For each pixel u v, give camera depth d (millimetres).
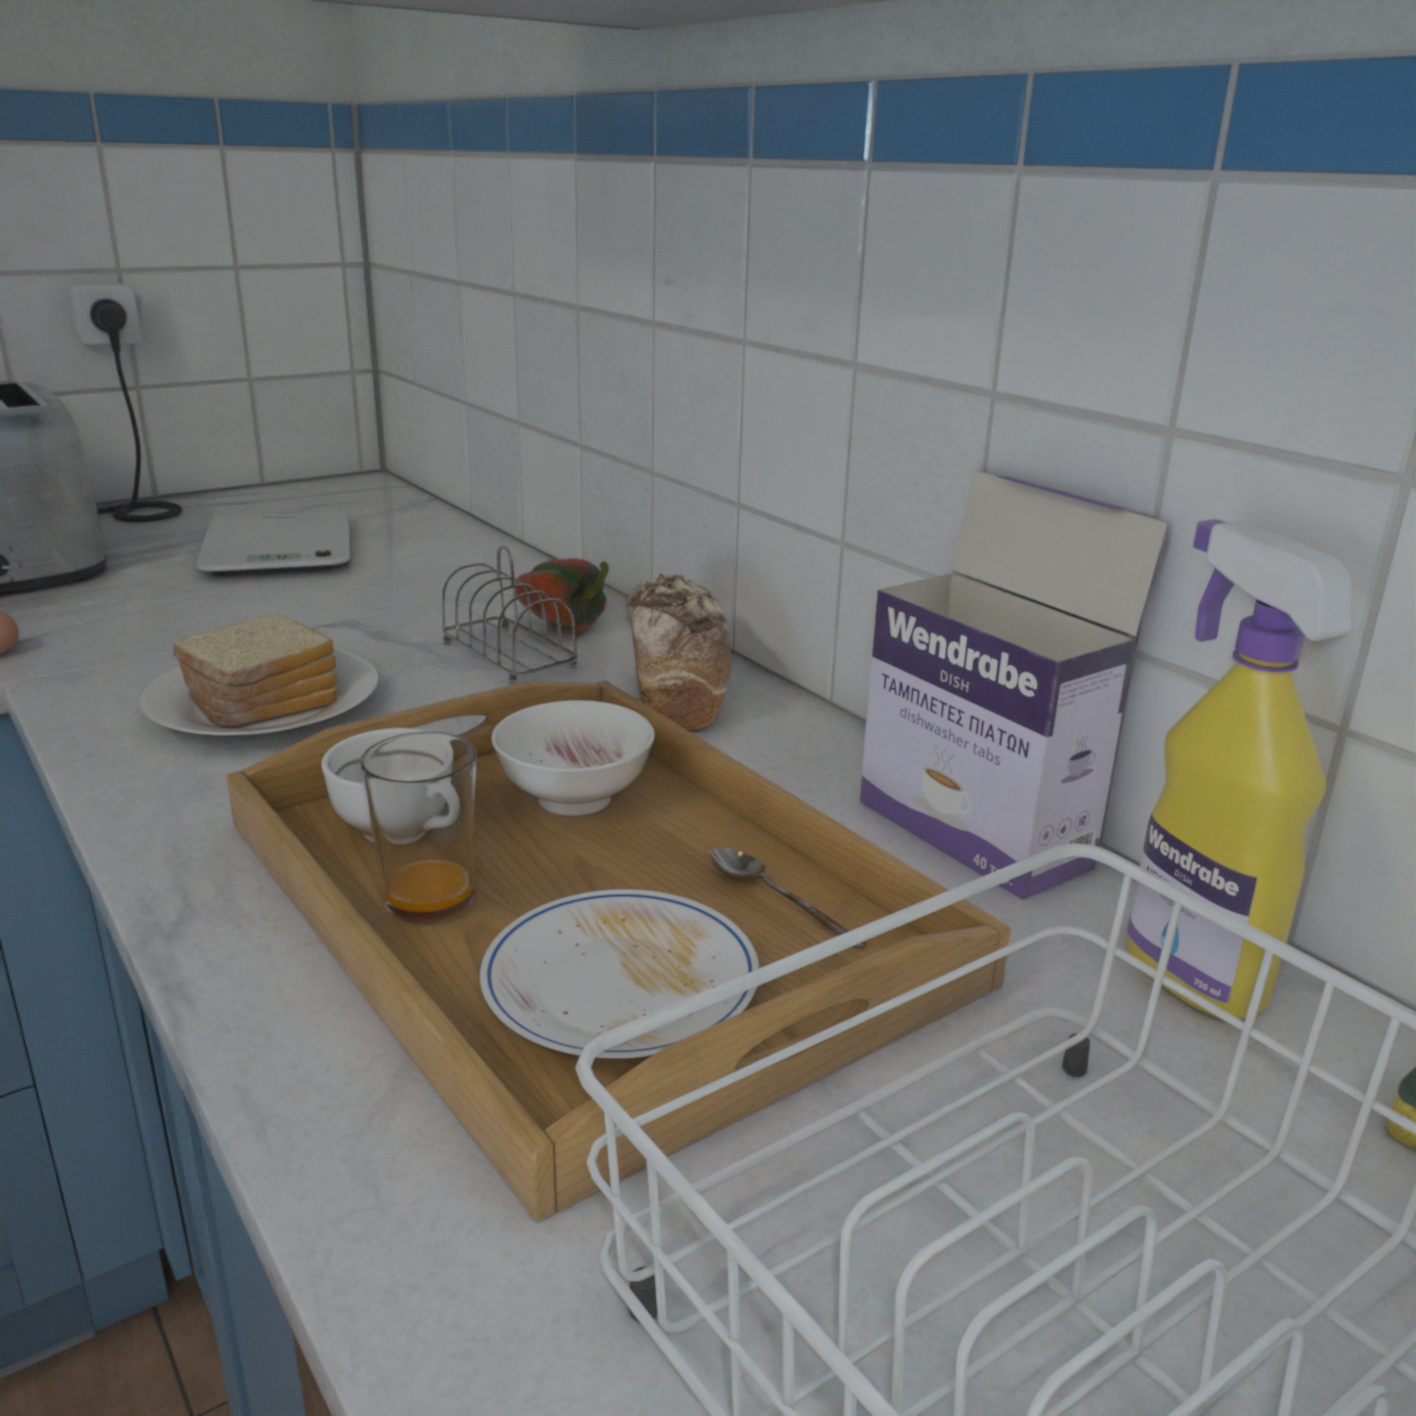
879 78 923
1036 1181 474
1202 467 772
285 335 1759
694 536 1252
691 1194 430
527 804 926
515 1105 585
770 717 1102
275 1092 651
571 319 1358
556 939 749
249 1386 1147
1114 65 764
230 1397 1230
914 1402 497
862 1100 620
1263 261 712
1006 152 841
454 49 1462
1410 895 722
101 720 1065
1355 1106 660
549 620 1261
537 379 1450
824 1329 527
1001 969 740
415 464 1808
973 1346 521
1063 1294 521
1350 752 733
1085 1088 634
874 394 996
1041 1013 688
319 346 1792
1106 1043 671
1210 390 756
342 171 1727
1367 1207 563
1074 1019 685
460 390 1628
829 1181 603
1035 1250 567
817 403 1055
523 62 1342
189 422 1726
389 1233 568
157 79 1571
